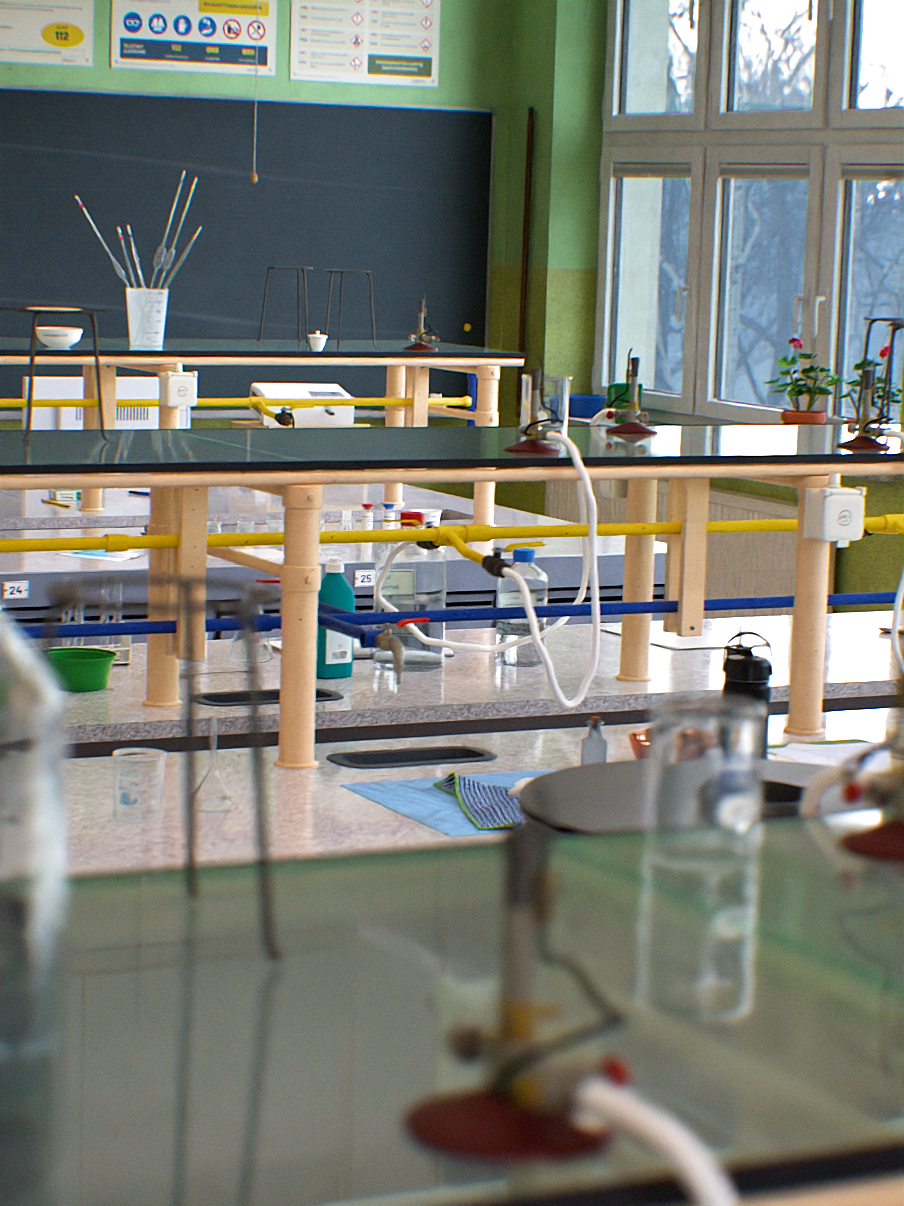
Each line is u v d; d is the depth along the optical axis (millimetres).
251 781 4401
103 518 7942
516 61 11421
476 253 11486
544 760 4641
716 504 10001
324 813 4188
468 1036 1291
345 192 11193
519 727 5205
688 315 10728
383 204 11273
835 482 4861
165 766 4495
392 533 4874
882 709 5223
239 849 3940
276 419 7804
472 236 11468
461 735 4836
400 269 11345
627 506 5423
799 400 10100
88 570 6798
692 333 10708
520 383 11413
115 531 7592
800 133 10075
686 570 5122
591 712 5269
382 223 11282
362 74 11176
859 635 6136
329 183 11157
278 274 11113
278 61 11016
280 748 4529
